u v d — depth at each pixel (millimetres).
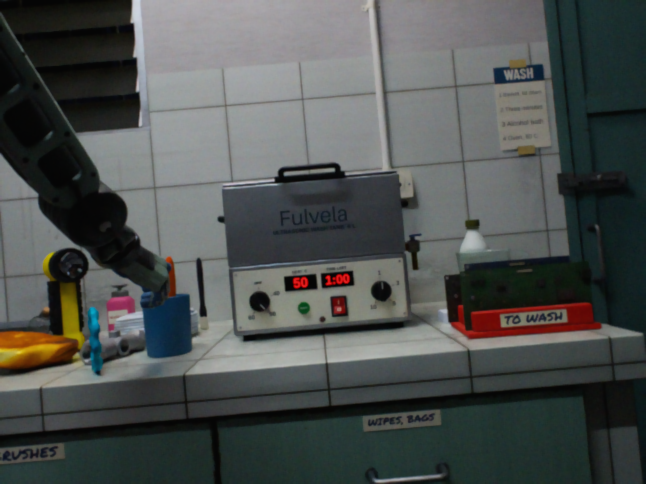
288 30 1381
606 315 1369
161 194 1364
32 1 2742
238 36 1380
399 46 1382
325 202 980
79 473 742
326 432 746
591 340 744
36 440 743
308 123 1371
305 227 978
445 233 1365
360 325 1058
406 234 1365
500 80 1375
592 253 1373
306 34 1381
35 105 526
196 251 1360
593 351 744
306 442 746
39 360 870
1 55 481
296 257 977
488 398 749
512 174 1371
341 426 746
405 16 1384
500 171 1371
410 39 1382
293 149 1369
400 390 741
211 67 1377
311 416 747
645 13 1404
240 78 1374
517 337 795
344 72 1376
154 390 738
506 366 742
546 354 743
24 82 493
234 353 866
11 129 520
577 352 744
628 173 1392
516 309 814
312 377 740
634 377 743
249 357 820
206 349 929
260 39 1380
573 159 1381
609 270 1384
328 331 1015
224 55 1378
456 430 747
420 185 1369
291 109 1372
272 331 973
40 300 1354
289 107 1372
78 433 745
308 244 977
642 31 1403
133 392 738
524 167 1372
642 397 1376
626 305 1382
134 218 1362
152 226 1361
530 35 1385
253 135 1370
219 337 1060
